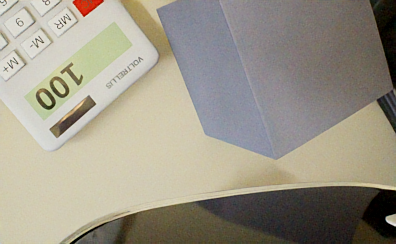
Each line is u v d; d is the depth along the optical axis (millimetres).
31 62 266
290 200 59
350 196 61
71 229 305
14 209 288
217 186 343
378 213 52
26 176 289
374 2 366
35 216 294
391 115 390
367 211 53
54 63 271
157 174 324
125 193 316
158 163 323
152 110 317
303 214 52
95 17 277
